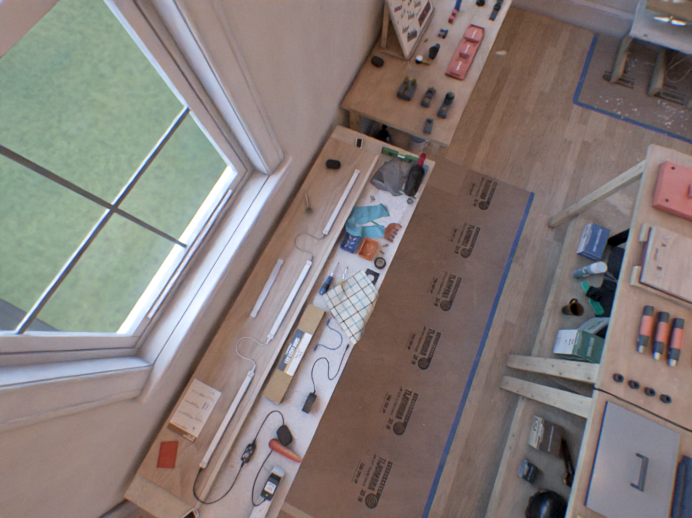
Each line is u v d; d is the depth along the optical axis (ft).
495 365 6.556
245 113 2.936
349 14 4.154
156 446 3.749
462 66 5.262
